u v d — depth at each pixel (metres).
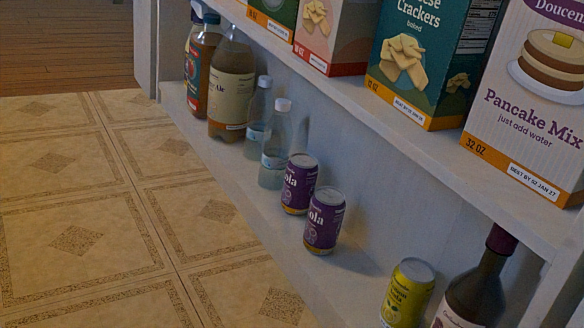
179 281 0.942
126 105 1.529
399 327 0.788
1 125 1.323
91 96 1.546
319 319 0.903
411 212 0.848
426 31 0.641
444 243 0.793
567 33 0.505
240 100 1.203
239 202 1.143
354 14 0.744
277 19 0.916
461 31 0.595
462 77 0.637
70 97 1.519
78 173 1.189
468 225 0.746
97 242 0.999
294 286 0.969
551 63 0.523
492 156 0.602
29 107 1.428
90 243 0.993
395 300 0.773
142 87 1.642
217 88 1.189
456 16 0.595
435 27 0.627
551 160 0.540
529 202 0.543
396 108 0.711
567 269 0.468
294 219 1.034
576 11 0.494
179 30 1.482
